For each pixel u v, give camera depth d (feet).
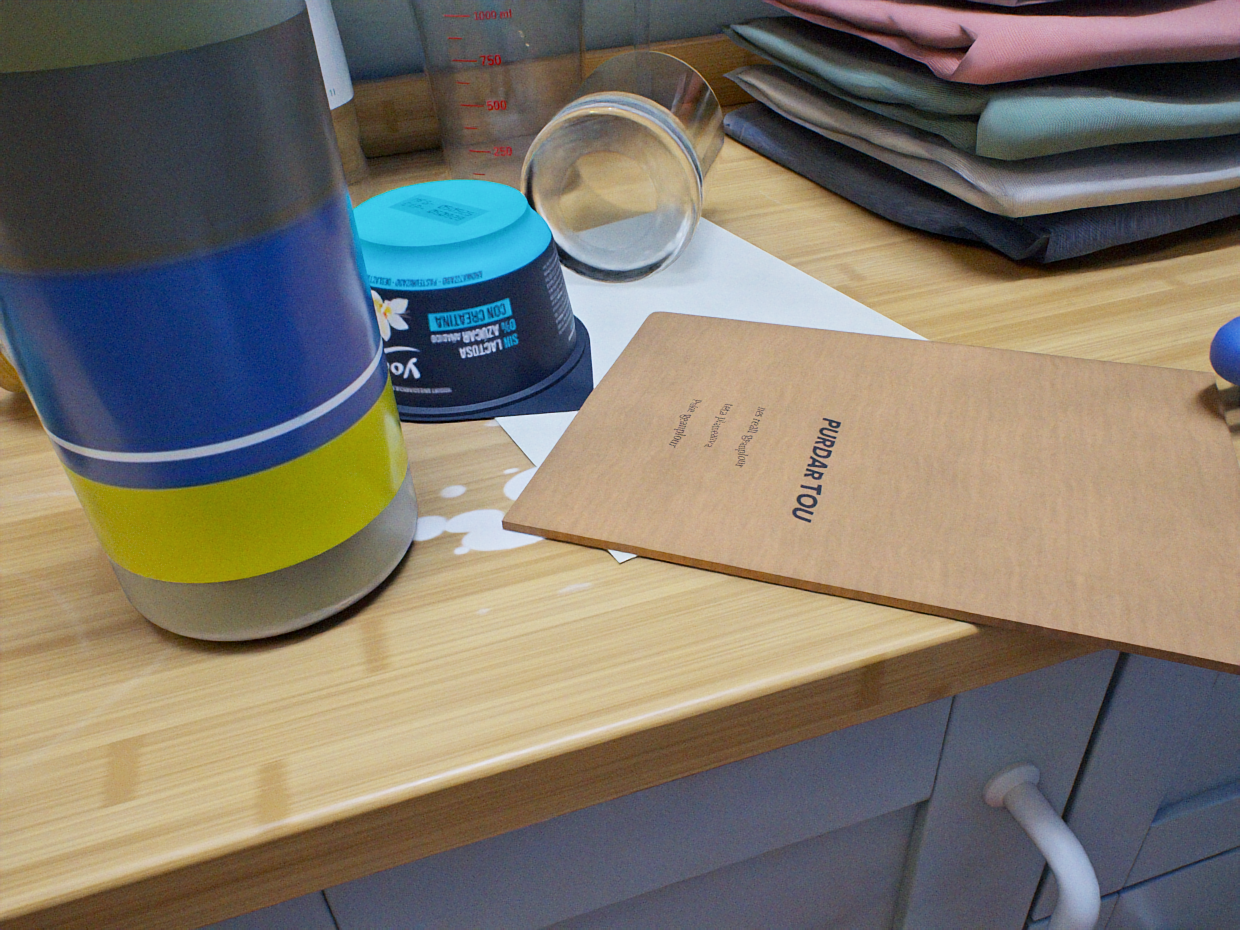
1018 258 1.387
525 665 0.819
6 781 0.751
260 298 0.688
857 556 0.889
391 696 0.799
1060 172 1.288
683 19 2.101
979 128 1.262
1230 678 1.086
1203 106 1.290
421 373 1.128
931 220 1.483
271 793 0.727
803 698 0.808
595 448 1.056
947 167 1.399
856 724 0.855
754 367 1.182
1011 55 1.203
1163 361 1.167
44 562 0.970
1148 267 1.380
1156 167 1.312
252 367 0.706
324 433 0.773
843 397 1.114
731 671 0.801
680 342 1.246
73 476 0.771
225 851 0.697
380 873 0.817
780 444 1.043
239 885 0.720
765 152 1.867
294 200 0.686
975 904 1.205
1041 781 1.083
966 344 1.229
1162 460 0.984
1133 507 0.925
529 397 1.168
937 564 0.875
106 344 0.665
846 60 1.564
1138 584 0.840
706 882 1.021
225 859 0.700
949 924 1.214
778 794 0.937
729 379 1.162
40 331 0.668
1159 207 1.380
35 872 0.685
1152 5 1.410
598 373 1.215
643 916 1.020
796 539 0.913
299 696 0.805
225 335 0.684
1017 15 1.283
